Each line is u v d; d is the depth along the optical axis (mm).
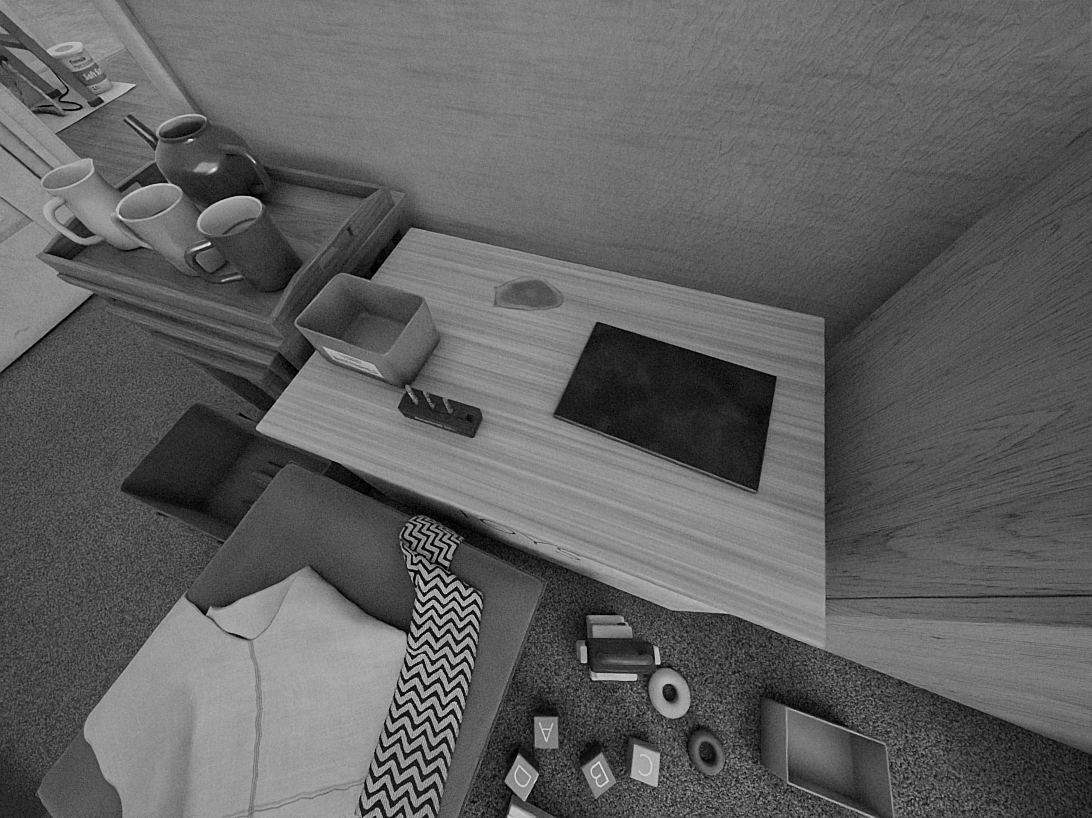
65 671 764
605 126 489
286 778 361
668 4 378
